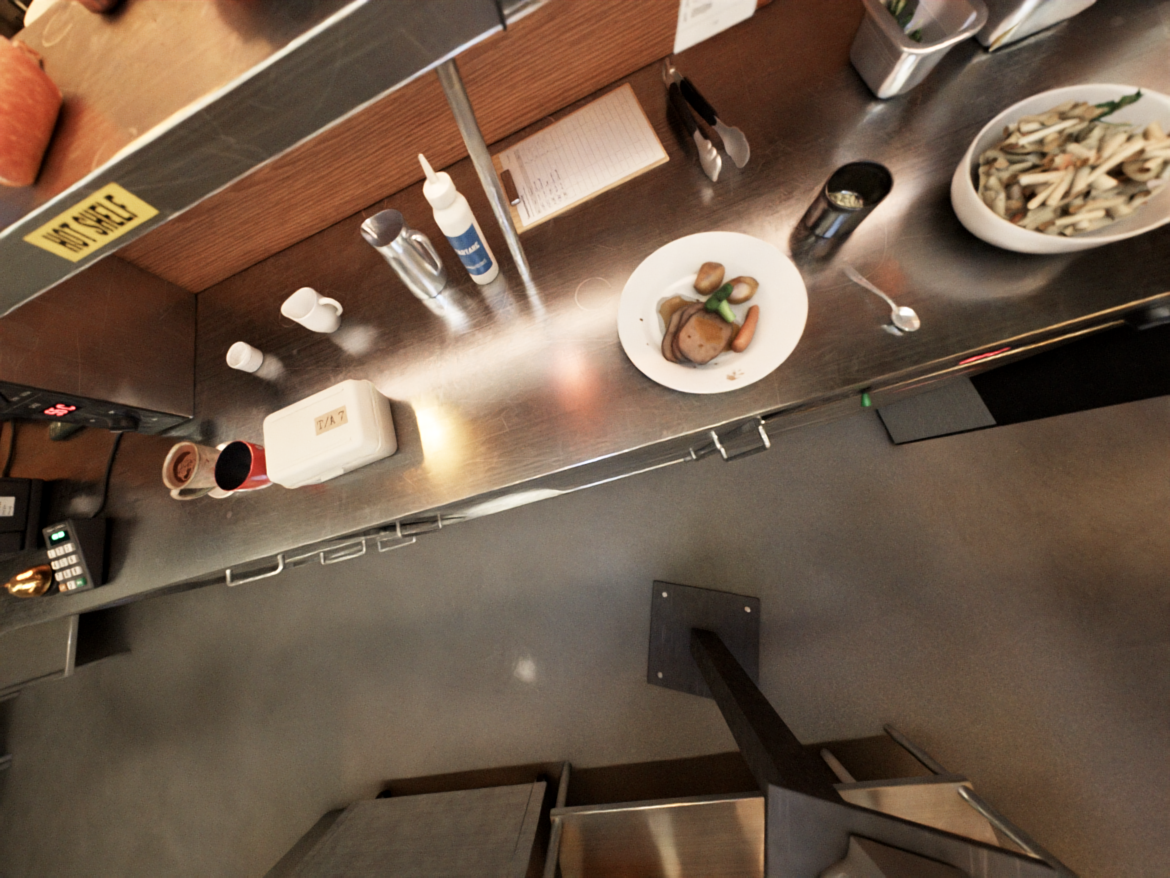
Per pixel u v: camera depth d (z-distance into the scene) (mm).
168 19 288
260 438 607
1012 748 934
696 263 448
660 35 511
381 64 255
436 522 1071
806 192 443
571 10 462
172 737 1643
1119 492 973
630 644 1217
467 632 1374
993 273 375
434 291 557
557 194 536
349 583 1553
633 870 915
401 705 1387
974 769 945
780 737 636
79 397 520
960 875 346
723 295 386
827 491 1152
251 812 1467
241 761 1525
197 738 1606
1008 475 1041
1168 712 876
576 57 511
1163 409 982
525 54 493
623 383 458
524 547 1379
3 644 1742
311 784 1422
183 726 1638
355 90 265
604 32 492
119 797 1656
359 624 1502
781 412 472
